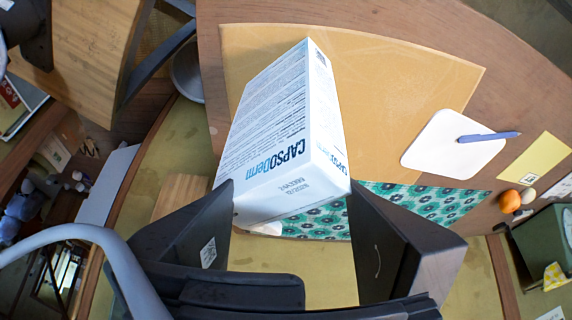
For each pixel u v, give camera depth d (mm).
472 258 605
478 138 258
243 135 162
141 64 388
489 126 252
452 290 532
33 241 57
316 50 188
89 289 397
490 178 355
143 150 724
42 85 226
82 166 1670
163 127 814
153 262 51
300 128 115
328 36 190
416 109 248
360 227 103
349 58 207
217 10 169
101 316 368
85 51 198
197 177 671
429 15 157
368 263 91
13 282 1837
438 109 243
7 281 1797
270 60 213
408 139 289
